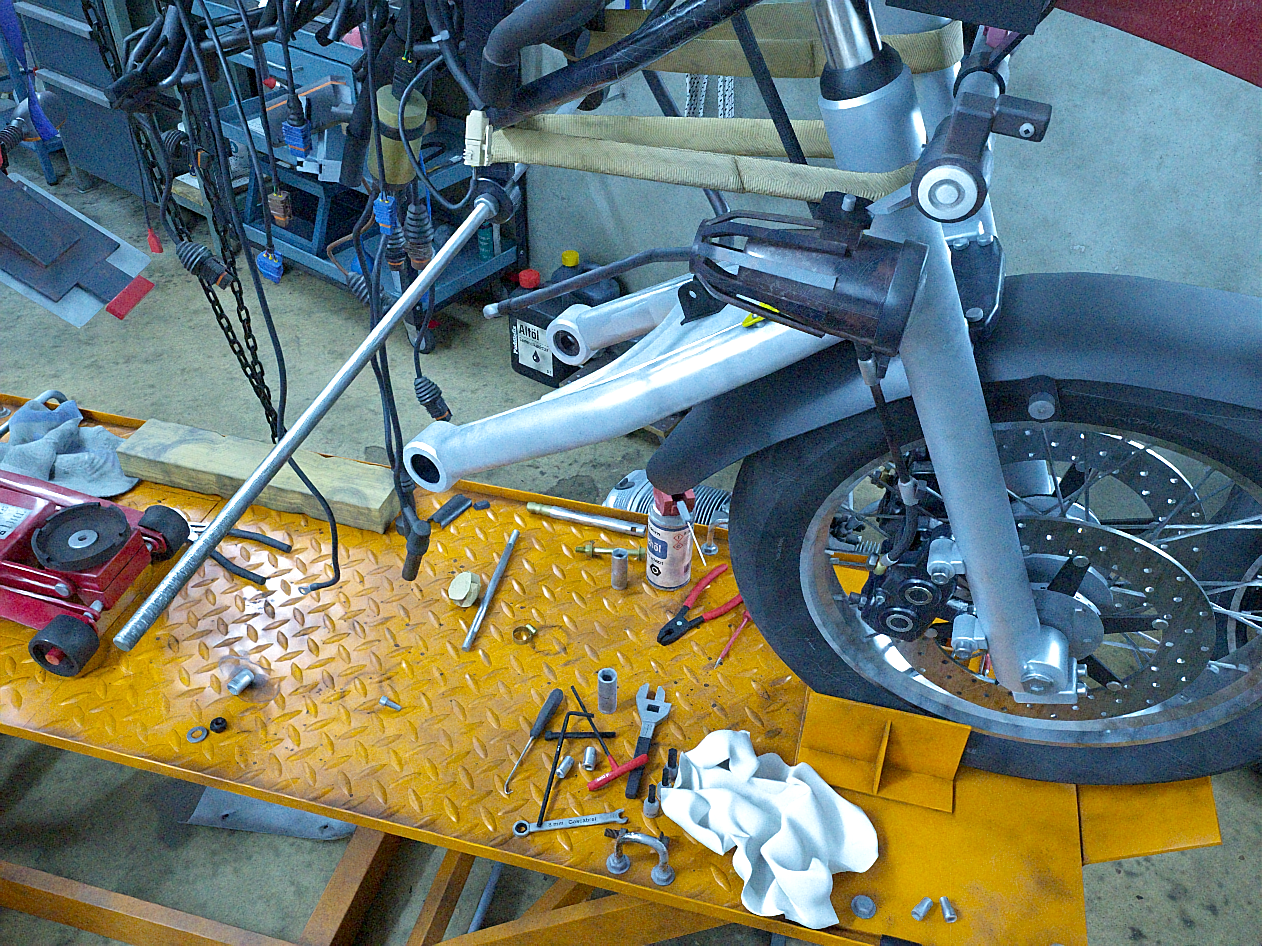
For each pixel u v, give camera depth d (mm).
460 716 1354
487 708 1365
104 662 1415
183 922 1590
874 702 1247
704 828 1191
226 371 2928
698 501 2056
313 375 2920
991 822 1240
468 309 3207
